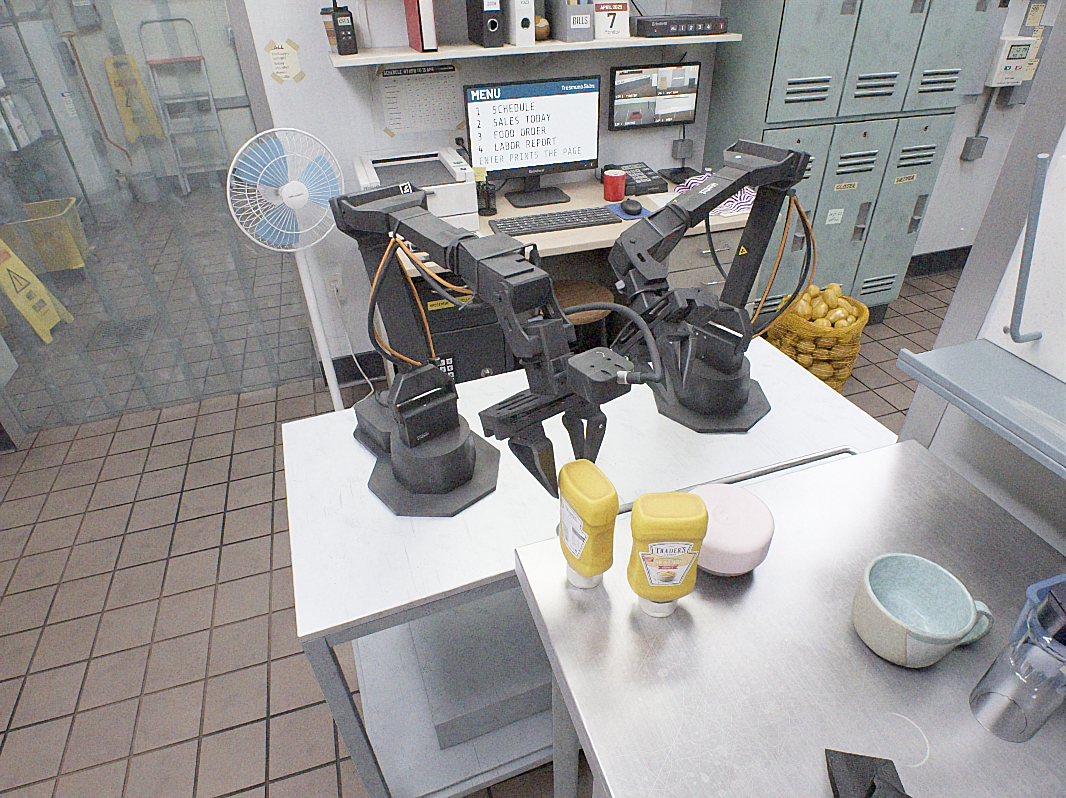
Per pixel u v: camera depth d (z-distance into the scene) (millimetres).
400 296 870
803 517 753
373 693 1287
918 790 497
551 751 1196
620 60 2275
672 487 957
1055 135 628
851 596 656
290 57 1948
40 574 1838
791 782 507
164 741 1421
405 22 1996
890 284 2794
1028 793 490
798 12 1973
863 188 2447
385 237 845
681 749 533
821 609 645
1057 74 613
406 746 1195
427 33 1777
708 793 503
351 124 2113
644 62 2306
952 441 832
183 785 1341
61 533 1977
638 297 786
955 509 754
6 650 1623
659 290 793
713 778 512
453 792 1138
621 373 520
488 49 1849
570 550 653
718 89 2381
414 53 1809
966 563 686
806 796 498
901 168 2451
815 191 2382
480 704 1160
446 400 925
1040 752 516
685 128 2502
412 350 892
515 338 585
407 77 2086
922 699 560
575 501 599
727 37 2050
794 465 873
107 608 1734
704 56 2362
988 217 718
